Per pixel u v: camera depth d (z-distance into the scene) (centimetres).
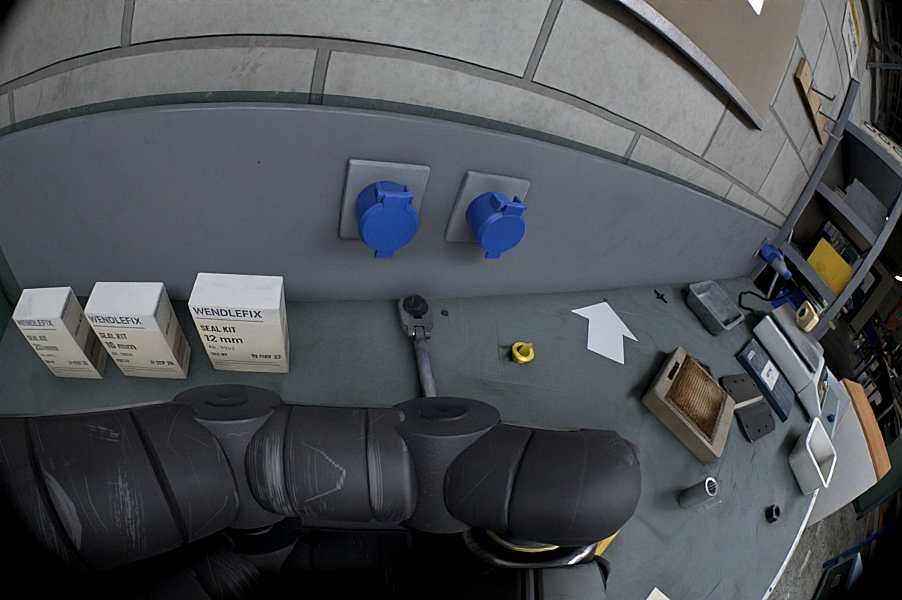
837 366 281.6
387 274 41.4
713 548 23.0
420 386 35.8
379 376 35.3
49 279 21.4
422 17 24.4
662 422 39.4
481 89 31.0
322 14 21.6
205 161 24.5
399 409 6.0
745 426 40.1
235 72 22.0
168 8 15.1
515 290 51.9
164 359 23.6
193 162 24.0
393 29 24.5
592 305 56.1
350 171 30.0
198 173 24.9
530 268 49.4
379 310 42.6
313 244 34.9
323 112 26.0
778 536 22.3
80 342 17.9
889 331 345.6
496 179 35.8
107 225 22.9
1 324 15.7
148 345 21.8
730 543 23.2
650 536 25.3
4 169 10.5
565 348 46.5
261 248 32.9
